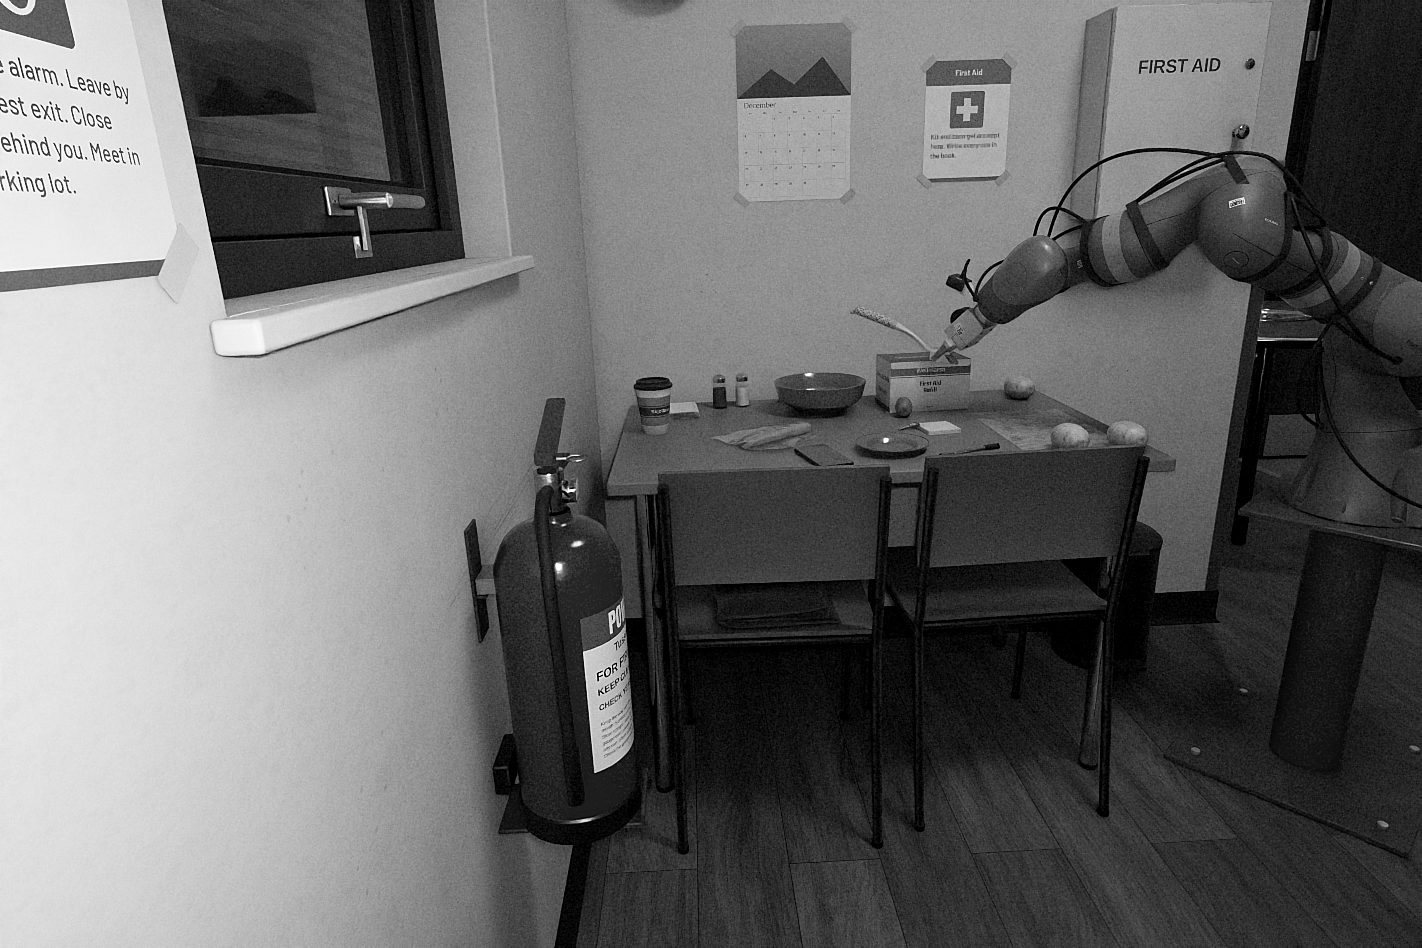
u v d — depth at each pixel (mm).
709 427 1952
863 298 2162
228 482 463
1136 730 1979
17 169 324
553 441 916
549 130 1630
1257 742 1898
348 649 609
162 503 405
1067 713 2055
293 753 521
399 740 701
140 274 394
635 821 1014
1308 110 3571
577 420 1842
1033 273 1699
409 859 712
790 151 2048
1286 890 1506
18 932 310
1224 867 1563
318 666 560
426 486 799
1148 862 1582
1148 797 1755
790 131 2034
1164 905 1483
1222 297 2195
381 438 690
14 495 317
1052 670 2248
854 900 1519
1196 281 2180
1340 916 1447
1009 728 2005
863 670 2283
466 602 917
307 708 542
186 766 414
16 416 320
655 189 2064
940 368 2005
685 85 1996
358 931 604
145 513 392
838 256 2128
